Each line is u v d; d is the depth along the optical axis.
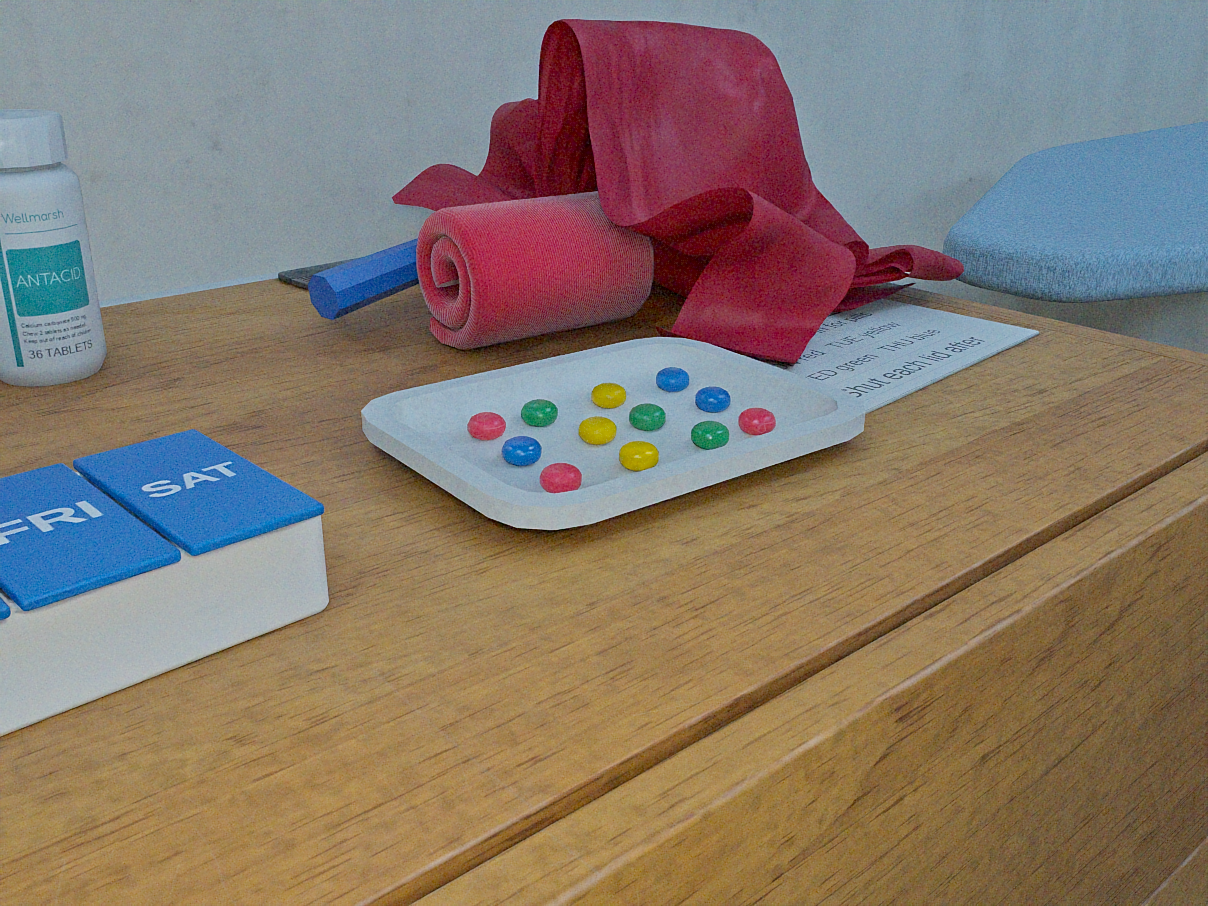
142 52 0.569
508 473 0.374
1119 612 0.356
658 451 0.379
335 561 0.326
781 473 0.386
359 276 0.525
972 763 0.315
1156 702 0.405
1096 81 1.188
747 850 0.250
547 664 0.278
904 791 0.293
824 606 0.305
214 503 0.281
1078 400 0.455
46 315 0.449
